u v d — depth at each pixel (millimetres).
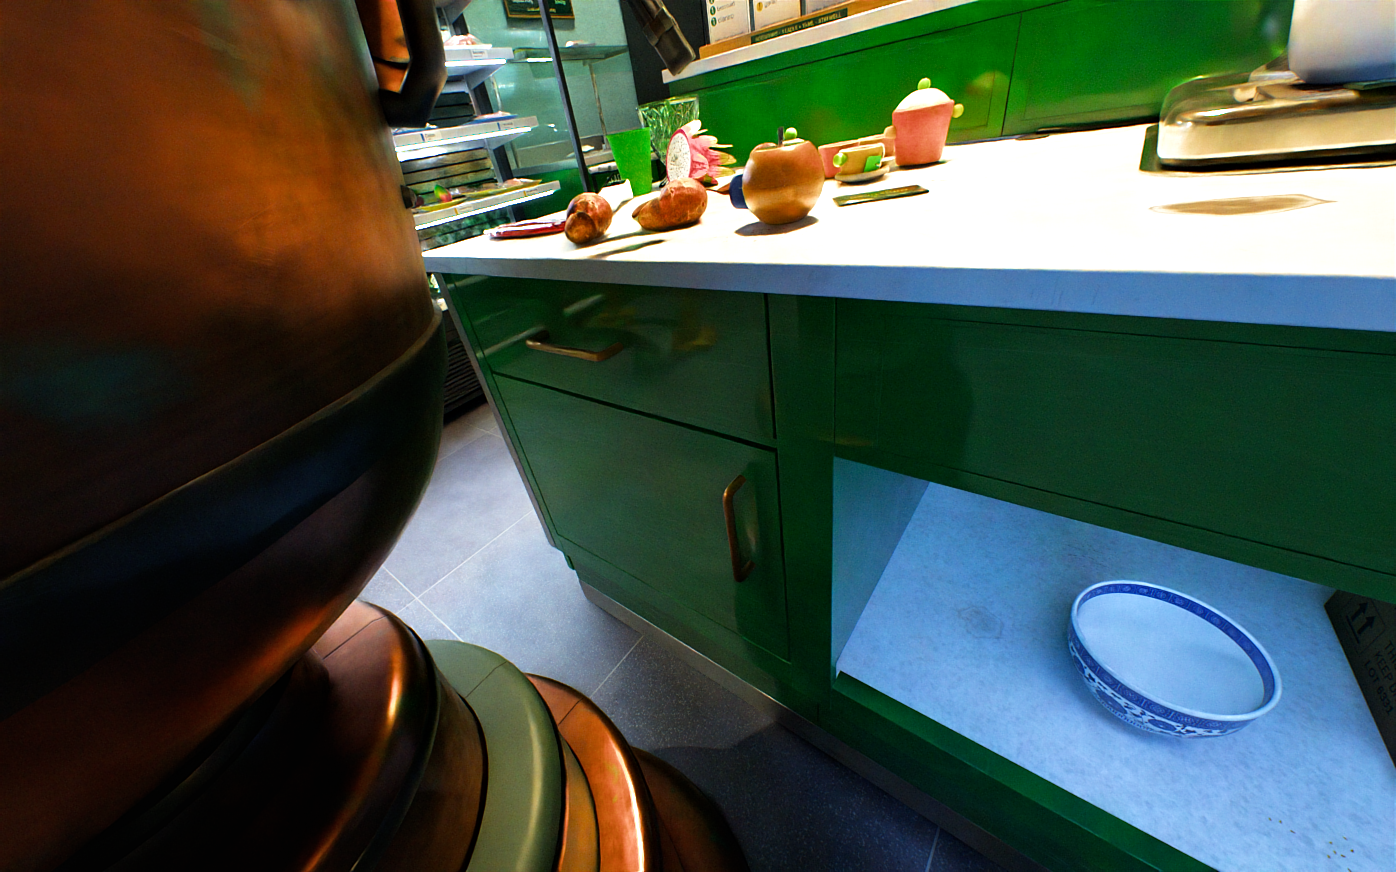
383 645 278
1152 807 505
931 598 748
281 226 95
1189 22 592
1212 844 475
